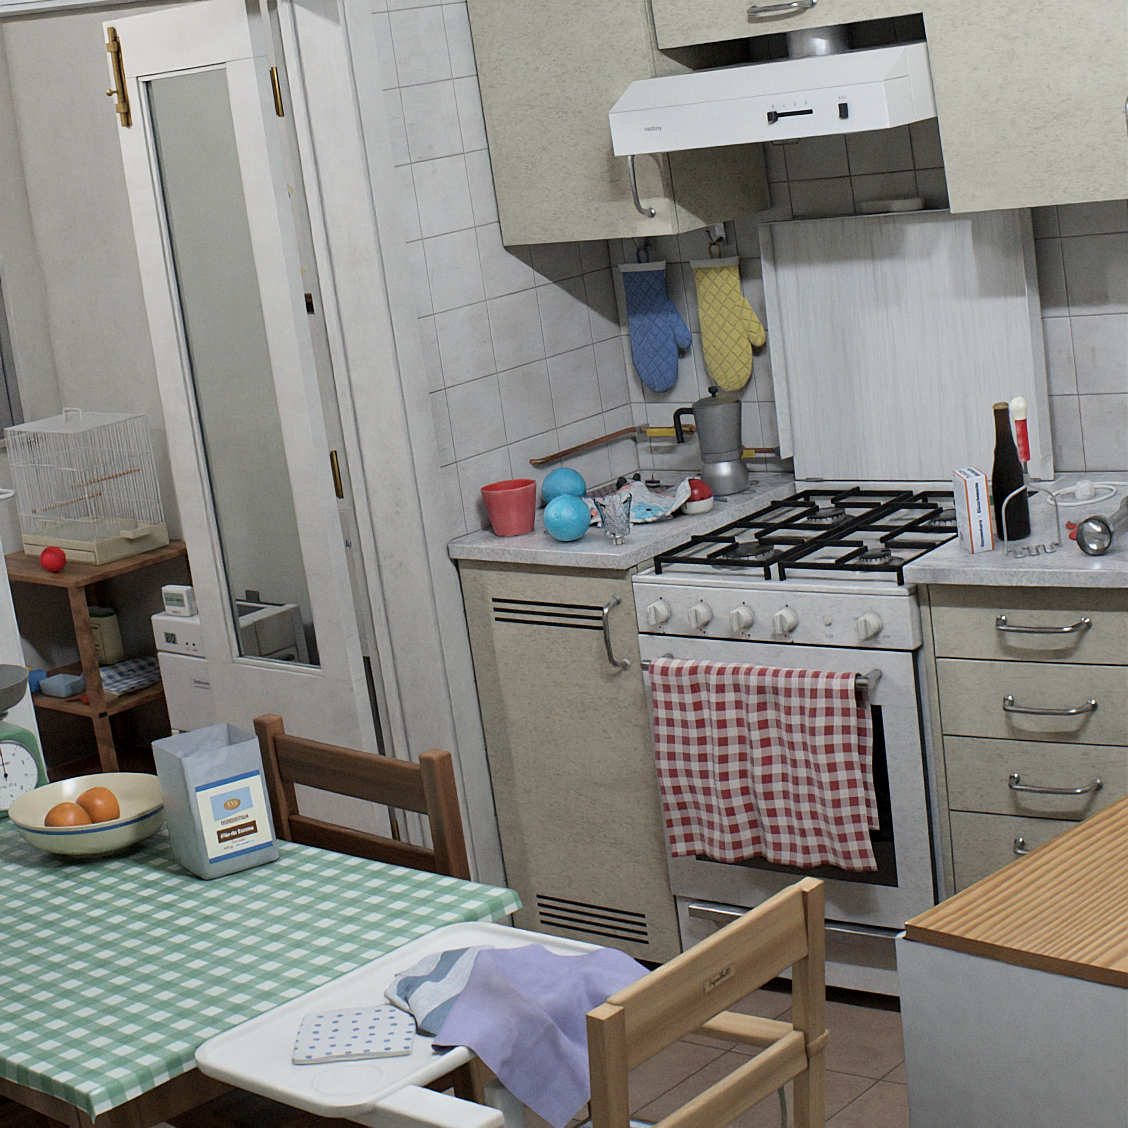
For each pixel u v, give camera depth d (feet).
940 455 13.324
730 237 14.608
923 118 12.045
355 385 14.087
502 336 14.540
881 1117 10.549
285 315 14.256
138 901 9.354
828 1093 10.972
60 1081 7.439
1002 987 7.203
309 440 14.226
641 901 13.128
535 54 14.204
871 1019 11.832
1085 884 7.573
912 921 7.594
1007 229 12.928
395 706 14.104
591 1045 6.277
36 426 19.115
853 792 11.565
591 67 13.885
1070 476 12.792
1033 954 7.071
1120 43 11.262
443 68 14.422
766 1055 6.903
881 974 11.823
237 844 9.605
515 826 13.850
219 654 15.165
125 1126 7.552
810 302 13.995
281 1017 7.848
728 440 14.067
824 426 13.951
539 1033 7.456
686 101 12.791
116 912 9.236
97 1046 7.741
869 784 11.642
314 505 14.263
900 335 13.511
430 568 13.838
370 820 14.234
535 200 14.334
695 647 12.579
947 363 13.268
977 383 13.117
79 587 17.927
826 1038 7.093
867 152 13.770
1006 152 11.832
